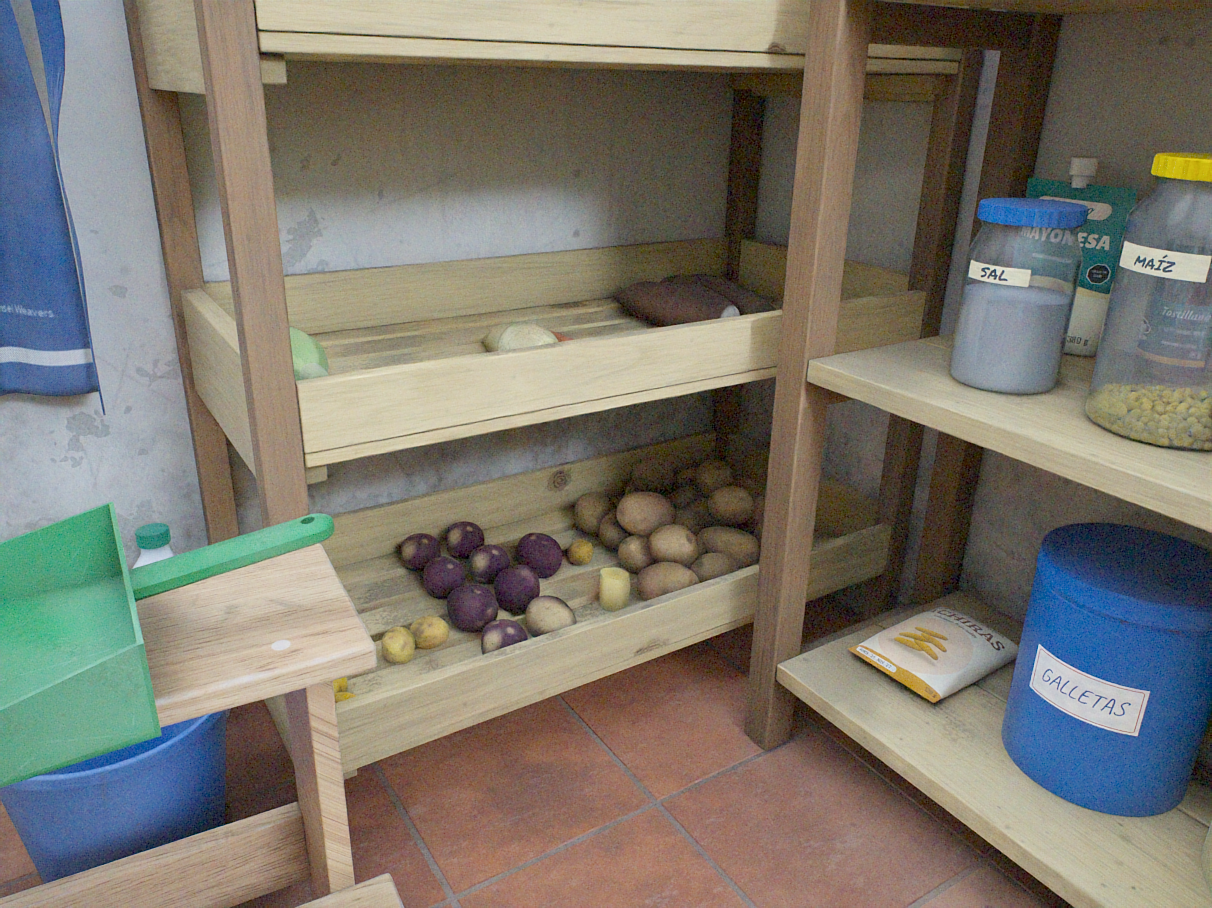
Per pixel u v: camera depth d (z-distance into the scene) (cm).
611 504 136.0
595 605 118.7
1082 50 98.0
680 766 109.9
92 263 100.7
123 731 49.4
